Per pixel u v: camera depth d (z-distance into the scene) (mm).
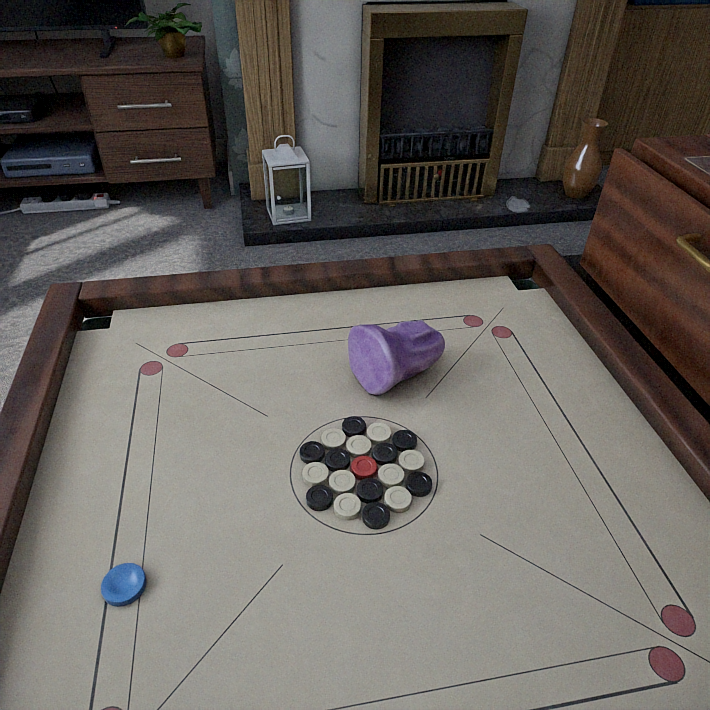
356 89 1958
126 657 513
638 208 832
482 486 660
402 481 658
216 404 754
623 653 522
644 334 848
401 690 496
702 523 627
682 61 2261
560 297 924
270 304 926
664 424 710
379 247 1949
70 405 749
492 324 894
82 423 725
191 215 2105
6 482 621
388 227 1989
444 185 2162
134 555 589
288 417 738
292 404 756
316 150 2066
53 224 2039
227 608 548
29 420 690
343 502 632
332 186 2162
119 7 1844
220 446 700
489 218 2037
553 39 1968
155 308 914
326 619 542
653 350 855
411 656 517
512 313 917
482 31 1789
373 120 1902
